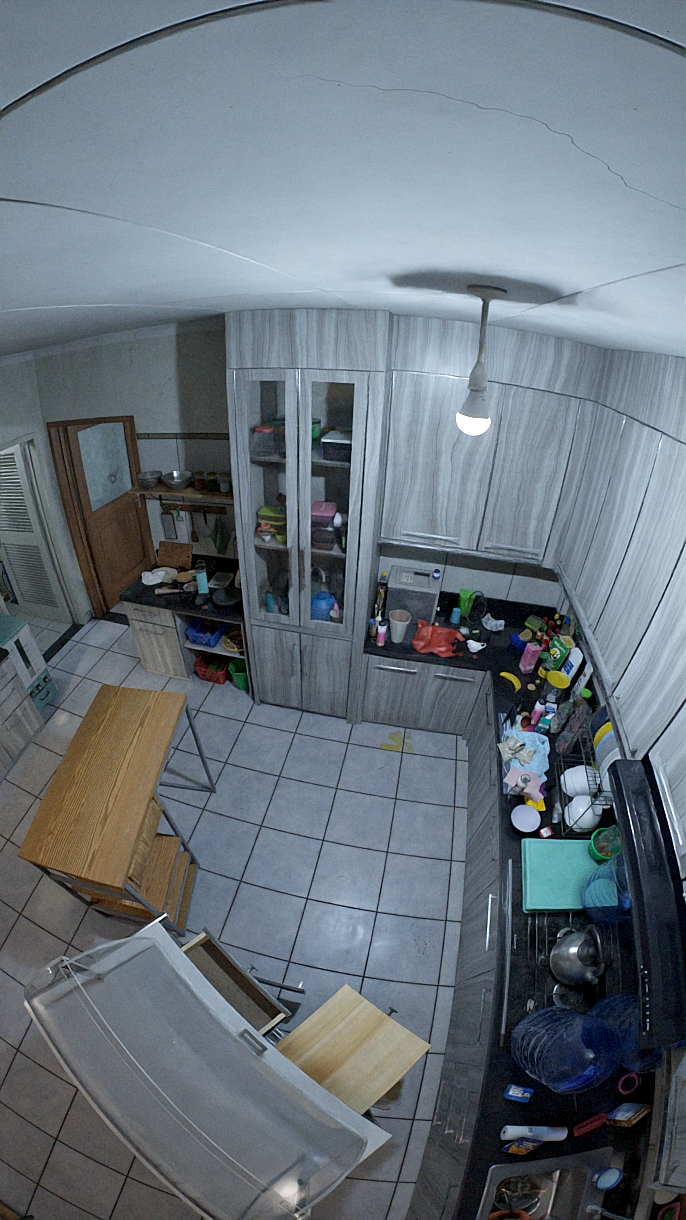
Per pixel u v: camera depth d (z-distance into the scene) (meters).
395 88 0.118
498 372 1.923
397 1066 0.779
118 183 0.219
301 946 1.784
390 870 2.189
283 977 1.625
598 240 0.299
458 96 0.117
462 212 0.319
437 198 0.289
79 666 3.519
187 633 3.178
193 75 0.098
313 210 0.352
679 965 0.542
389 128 0.165
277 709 3.271
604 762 1.469
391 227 0.407
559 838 1.577
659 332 0.741
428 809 2.547
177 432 2.847
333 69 0.103
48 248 0.342
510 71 0.085
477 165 0.203
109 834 1.388
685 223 0.180
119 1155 0.565
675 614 1.100
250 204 0.324
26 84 0.063
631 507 1.472
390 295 1.122
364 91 0.123
